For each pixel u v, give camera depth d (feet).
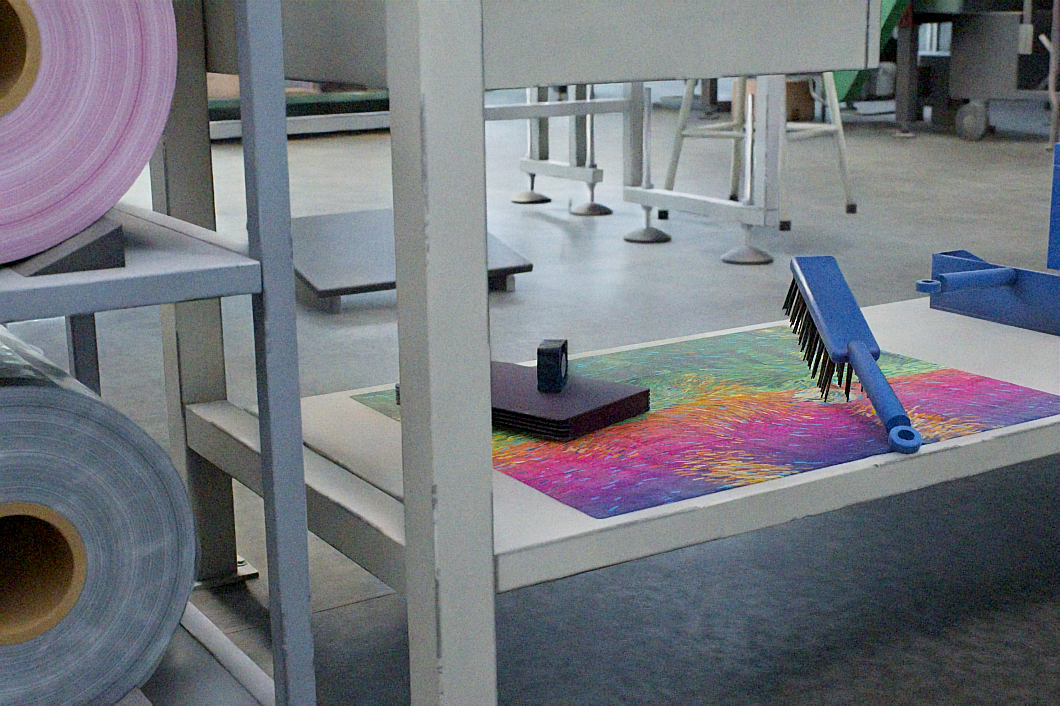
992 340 5.234
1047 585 4.613
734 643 4.235
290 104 21.051
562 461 3.938
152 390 7.091
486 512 3.265
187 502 3.272
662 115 22.735
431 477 3.184
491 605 3.319
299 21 3.817
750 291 9.227
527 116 10.638
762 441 4.087
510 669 4.093
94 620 3.210
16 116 2.931
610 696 3.927
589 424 4.153
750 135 10.068
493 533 3.287
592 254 10.630
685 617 4.417
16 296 2.802
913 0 18.237
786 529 5.128
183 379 4.542
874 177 14.778
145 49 3.039
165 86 3.075
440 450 3.173
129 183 3.073
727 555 4.899
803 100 21.392
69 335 4.414
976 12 17.830
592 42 3.522
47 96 2.955
